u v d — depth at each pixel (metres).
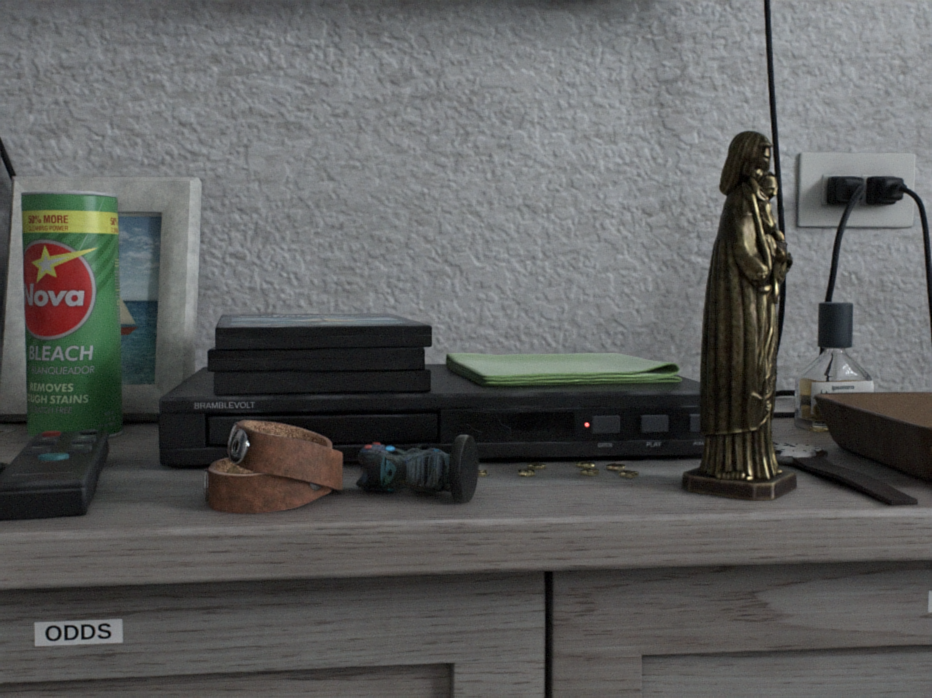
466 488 0.565
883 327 1.060
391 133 0.993
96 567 0.511
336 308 0.998
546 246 1.016
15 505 0.529
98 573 0.511
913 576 0.586
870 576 0.583
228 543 0.518
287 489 0.549
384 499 0.578
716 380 0.589
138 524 0.522
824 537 0.552
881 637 0.587
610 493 0.594
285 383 0.668
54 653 0.536
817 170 1.036
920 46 1.045
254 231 0.984
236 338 0.660
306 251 0.991
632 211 1.024
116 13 0.958
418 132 0.995
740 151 0.587
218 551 0.517
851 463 0.687
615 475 0.645
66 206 0.755
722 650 0.577
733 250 0.581
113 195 0.782
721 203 1.033
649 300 1.031
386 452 0.592
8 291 0.865
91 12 0.955
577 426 0.682
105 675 0.540
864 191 0.995
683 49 1.019
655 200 1.025
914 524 0.557
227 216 0.981
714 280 0.591
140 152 0.968
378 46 0.986
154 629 0.541
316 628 0.551
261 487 0.543
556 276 1.019
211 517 0.536
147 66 0.964
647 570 0.569
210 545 0.517
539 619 0.564
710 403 0.594
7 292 0.864
